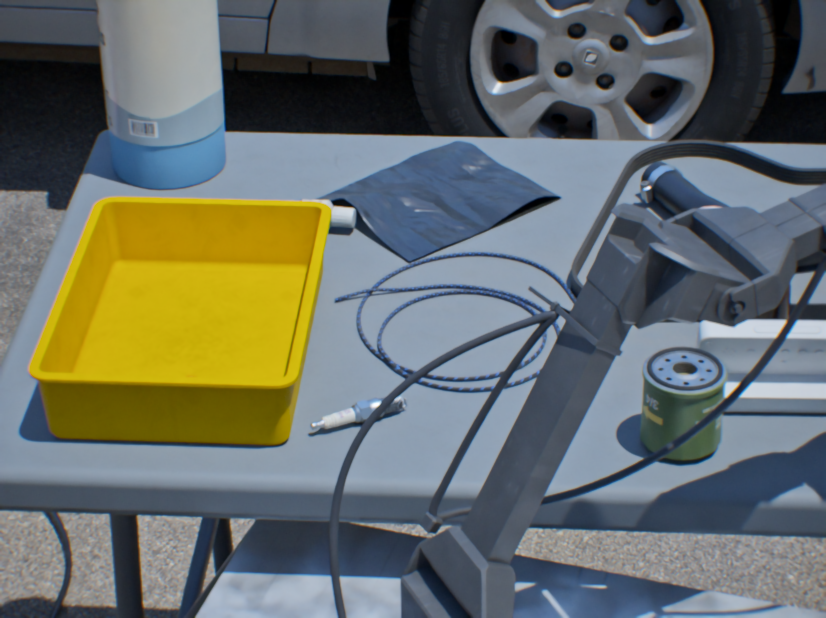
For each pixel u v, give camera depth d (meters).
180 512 1.689
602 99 3.378
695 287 1.365
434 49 3.347
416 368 1.800
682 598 1.696
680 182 2.004
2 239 3.472
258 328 1.850
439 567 1.477
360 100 3.894
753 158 2.090
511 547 1.448
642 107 3.423
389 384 1.780
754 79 3.338
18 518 2.832
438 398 1.761
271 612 1.687
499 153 2.133
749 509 1.648
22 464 1.689
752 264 1.404
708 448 1.675
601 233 1.993
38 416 1.746
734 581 2.702
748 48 3.310
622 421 1.730
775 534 1.661
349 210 1.987
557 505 1.659
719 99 3.360
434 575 1.506
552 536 2.785
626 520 1.662
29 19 3.390
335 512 1.476
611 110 3.389
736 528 1.659
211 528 2.293
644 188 2.021
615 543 2.771
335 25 3.336
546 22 3.319
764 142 3.733
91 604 2.678
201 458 1.693
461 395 1.765
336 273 1.936
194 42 2.005
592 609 1.686
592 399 1.413
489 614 1.432
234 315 1.869
